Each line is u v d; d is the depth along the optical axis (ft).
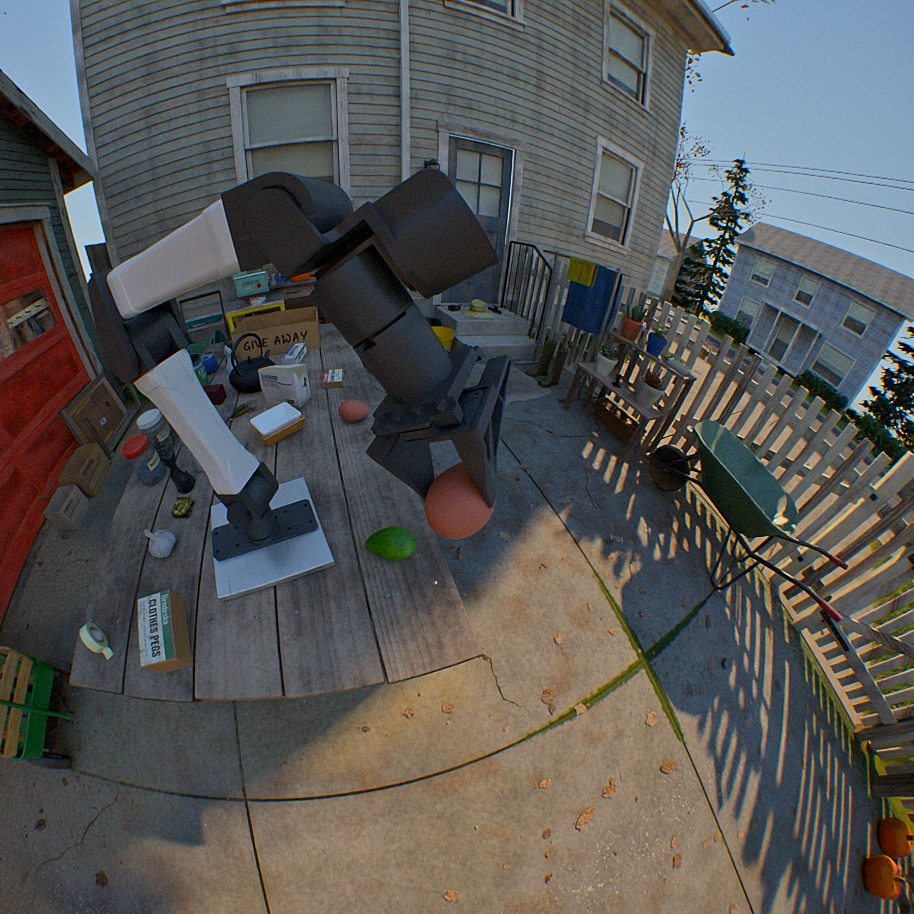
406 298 0.583
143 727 2.105
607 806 1.323
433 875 1.110
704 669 2.175
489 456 0.698
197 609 1.317
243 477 1.228
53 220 3.522
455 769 2.120
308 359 3.525
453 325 9.566
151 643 0.984
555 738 2.202
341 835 1.522
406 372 0.635
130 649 1.051
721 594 2.950
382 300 0.551
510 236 9.000
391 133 5.955
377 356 0.624
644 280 11.030
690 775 1.150
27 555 3.549
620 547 4.138
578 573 3.905
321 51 3.521
